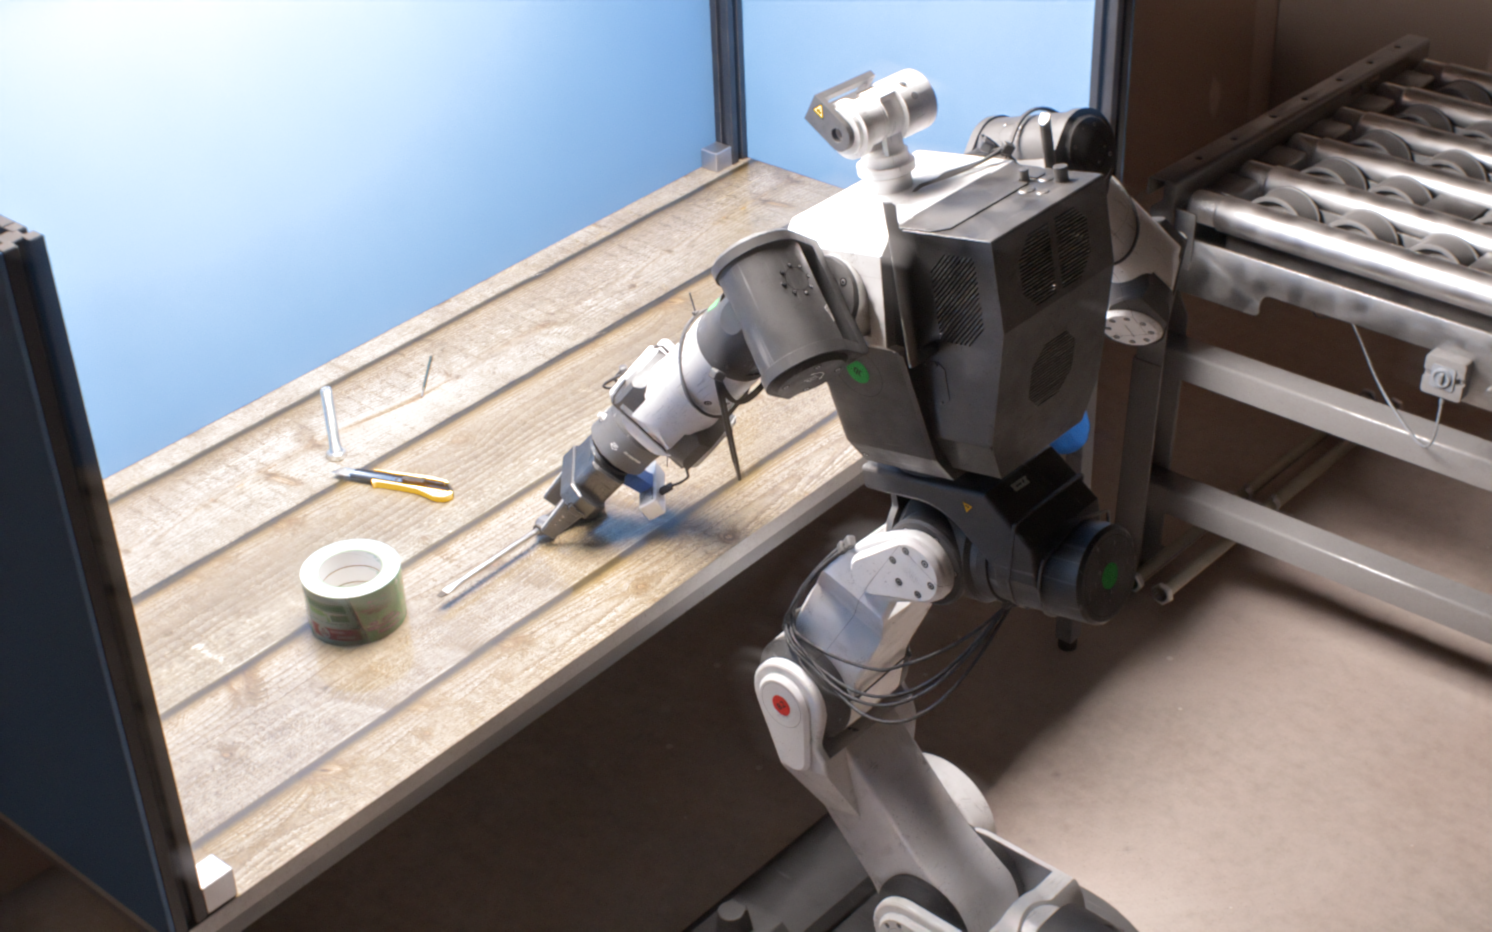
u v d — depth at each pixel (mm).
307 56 2886
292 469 2868
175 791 2066
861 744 2688
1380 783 3314
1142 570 3668
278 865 2223
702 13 3496
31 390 1778
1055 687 3537
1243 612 3692
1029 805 3298
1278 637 3630
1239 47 5180
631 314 3201
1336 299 3177
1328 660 3573
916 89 2223
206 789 2327
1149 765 3367
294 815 2287
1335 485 4013
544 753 3440
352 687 2469
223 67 2784
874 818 2694
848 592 2487
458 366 3086
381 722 2414
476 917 3134
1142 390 3555
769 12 3473
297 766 2354
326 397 2831
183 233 2825
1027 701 3509
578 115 3347
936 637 3662
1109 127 2358
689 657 3638
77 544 1871
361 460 2881
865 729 2702
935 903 2658
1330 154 3473
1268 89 5374
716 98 3587
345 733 2399
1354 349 4436
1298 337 4485
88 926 3145
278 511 2783
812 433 2901
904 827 2679
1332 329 4509
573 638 2533
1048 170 2227
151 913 2138
